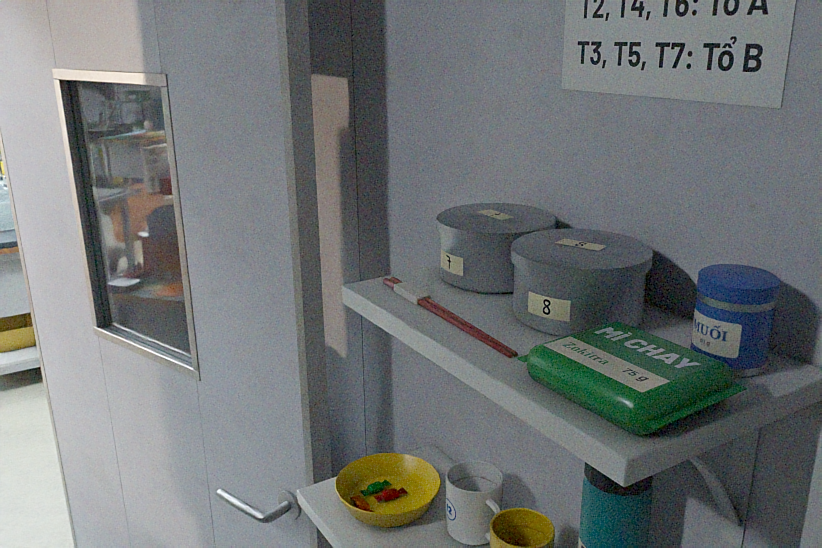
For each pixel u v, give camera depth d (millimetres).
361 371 1403
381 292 803
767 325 591
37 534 2812
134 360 1509
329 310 1482
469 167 993
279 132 1069
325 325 1514
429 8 1007
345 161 1305
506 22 878
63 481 1904
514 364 629
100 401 1655
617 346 584
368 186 1248
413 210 1136
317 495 1078
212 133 1165
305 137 1072
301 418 1210
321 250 1464
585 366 551
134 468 1634
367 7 1148
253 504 1367
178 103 1200
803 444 644
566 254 681
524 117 880
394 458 1115
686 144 693
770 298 582
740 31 625
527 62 859
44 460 3296
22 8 1430
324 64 1309
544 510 983
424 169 1089
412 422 1261
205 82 1144
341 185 1336
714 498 706
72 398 1743
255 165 1120
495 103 922
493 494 945
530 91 864
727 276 598
